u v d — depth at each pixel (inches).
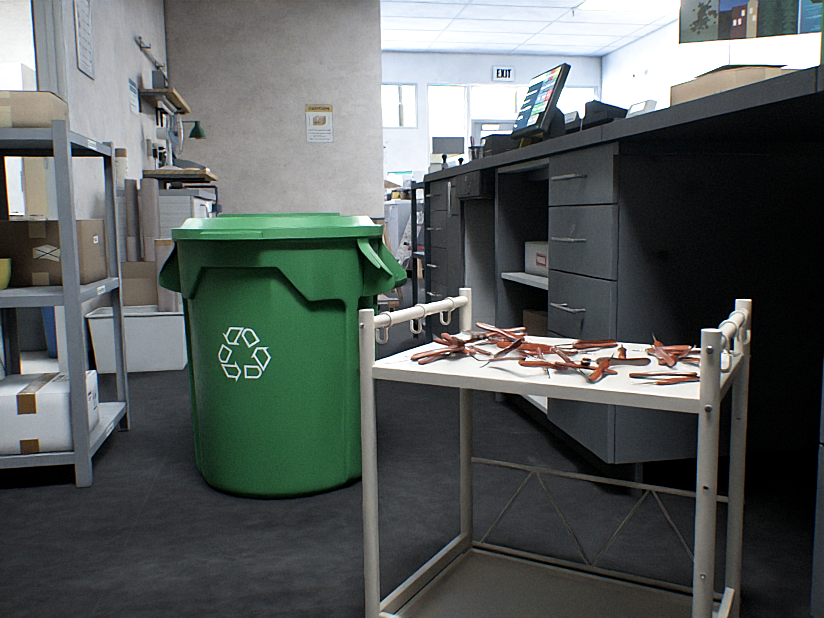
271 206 280.91
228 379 77.46
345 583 60.73
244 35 272.38
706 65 336.51
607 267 75.01
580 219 81.25
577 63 440.36
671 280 75.49
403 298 266.24
